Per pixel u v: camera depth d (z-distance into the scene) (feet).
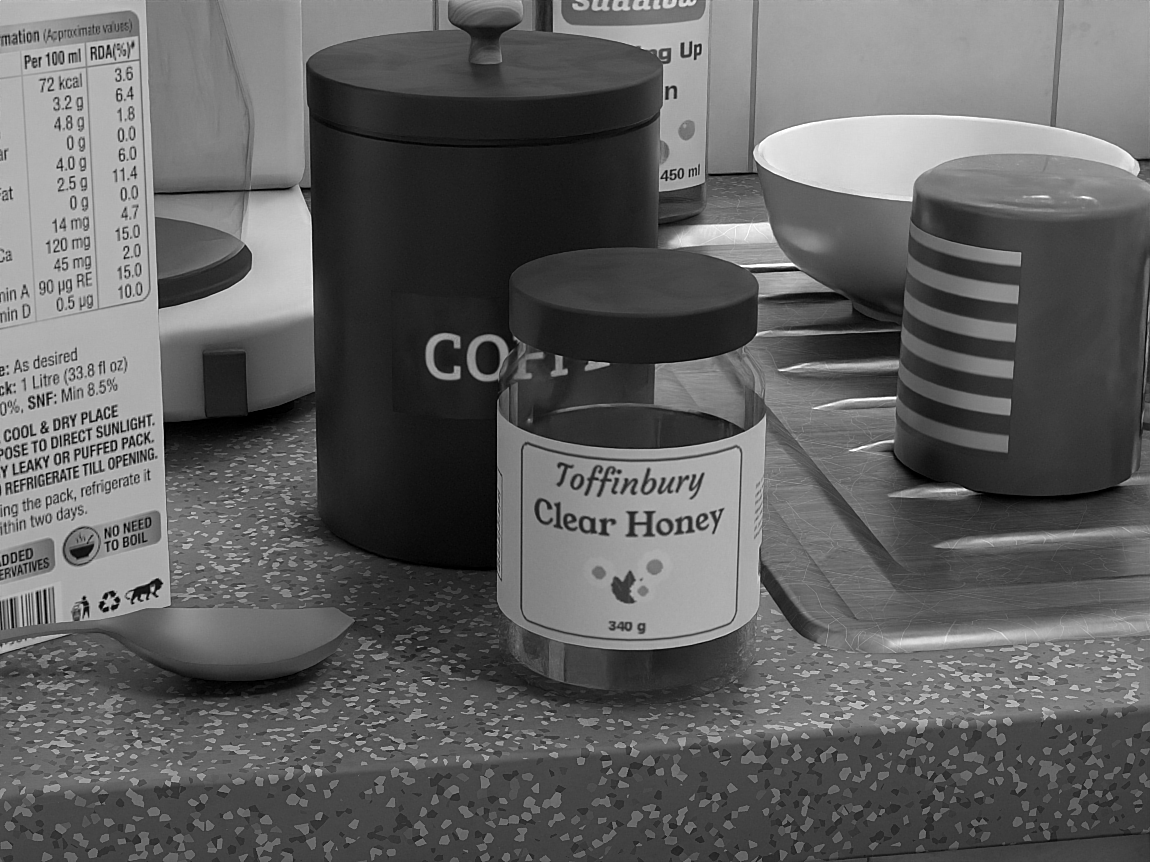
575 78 2.473
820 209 3.245
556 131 2.411
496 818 2.179
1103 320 2.734
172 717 2.224
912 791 2.247
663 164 3.725
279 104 3.377
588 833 2.200
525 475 2.218
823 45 4.062
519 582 2.256
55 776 2.117
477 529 2.523
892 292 3.258
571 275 2.246
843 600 2.462
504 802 2.175
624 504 2.181
